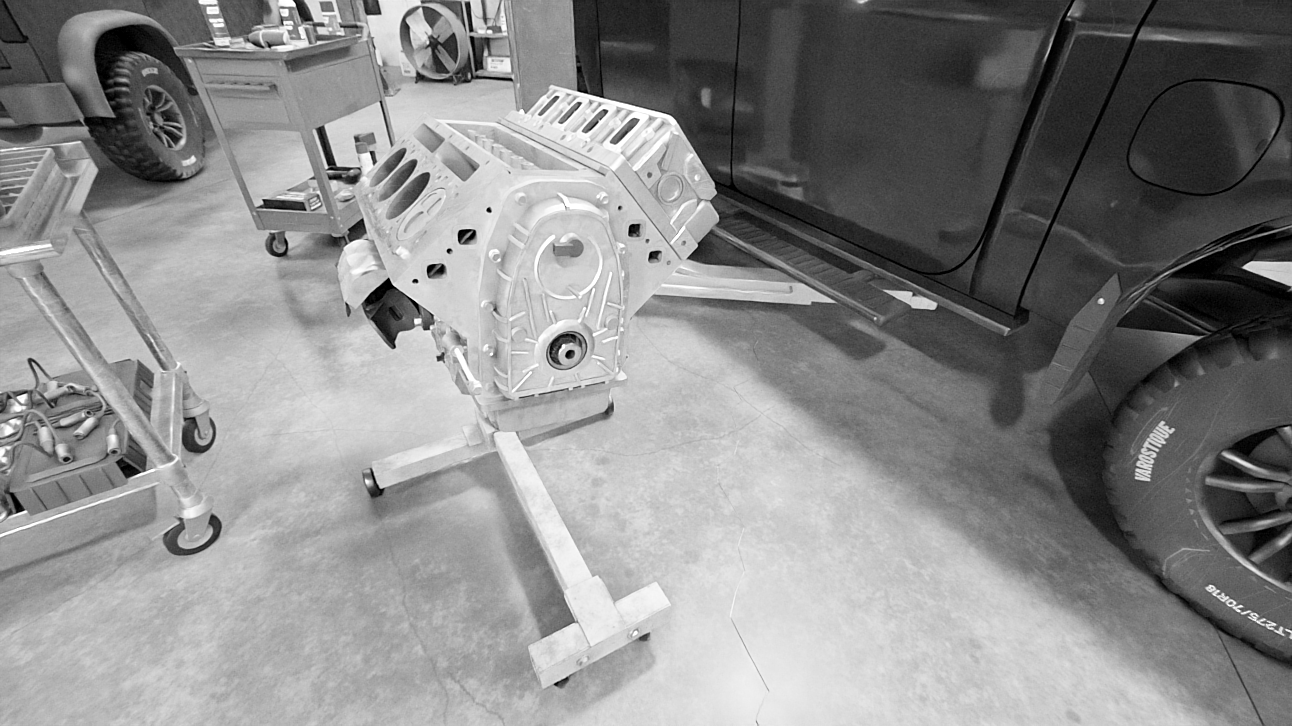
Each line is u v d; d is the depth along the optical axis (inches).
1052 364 58.21
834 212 77.75
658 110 104.04
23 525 49.80
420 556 59.72
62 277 109.07
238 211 138.02
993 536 62.89
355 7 232.50
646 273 35.71
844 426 77.41
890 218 70.29
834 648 52.37
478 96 254.64
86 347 45.65
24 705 47.42
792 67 74.66
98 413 54.56
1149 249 48.50
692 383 84.75
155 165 144.33
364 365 87.23
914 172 65.14
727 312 101.97
